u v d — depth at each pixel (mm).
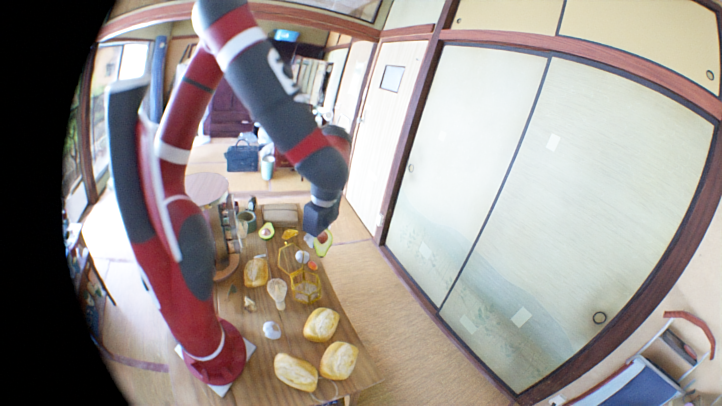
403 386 947
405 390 926
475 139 1257
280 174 2554
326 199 542
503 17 1028
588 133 768
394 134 1788
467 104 1284
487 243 1178
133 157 98
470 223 1306
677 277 449
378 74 1991
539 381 873
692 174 431
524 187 1013
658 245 546
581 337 754
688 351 263
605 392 455
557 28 785
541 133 932
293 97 297
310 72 2529
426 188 1584
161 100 1821
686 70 372
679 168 477
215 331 259
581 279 795
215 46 190
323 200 540
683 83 392
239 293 491
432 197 1541
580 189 812
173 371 154
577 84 774
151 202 113
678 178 483
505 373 1046
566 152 850
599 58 657
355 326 1224
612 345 615
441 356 1195
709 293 308
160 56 1226
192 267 214
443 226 1472
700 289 352
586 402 500
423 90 1512
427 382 1004
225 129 2856
